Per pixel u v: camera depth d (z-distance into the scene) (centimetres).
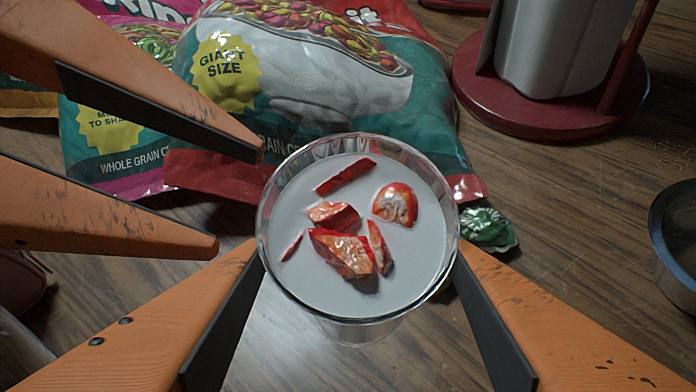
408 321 35.9
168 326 10.1
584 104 46.5
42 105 54.0
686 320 34.0
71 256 43.0
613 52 45.1
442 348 34.3
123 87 16.8
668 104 48.5
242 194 40.4
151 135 45.0
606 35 42.1
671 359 32.4
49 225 13.7
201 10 42.9
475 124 49.3
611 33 42.2
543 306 11.1
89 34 17.3
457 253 15.0
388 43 48.1
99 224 14.2
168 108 17.1
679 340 33.2
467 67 52.1
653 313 34.6
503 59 48.5
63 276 41.6
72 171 45.8
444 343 34.6
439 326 35.4
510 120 46.2
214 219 44.2
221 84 37.3
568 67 44.3
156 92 17.1
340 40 42.0
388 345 34.9
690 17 57.8
